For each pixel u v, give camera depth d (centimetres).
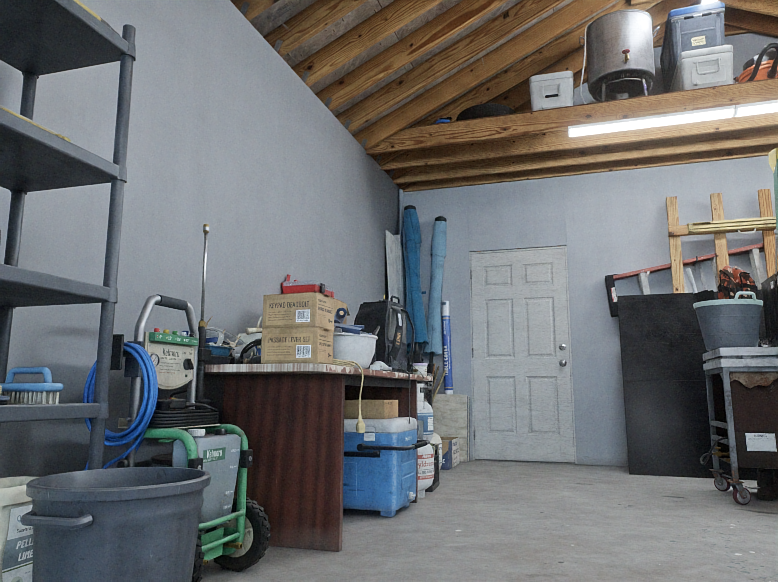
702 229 540.0
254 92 364.7
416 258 609.4
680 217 571.7
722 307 384.8
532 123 510.8
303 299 239.4
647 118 478.3
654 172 585.0
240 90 349.5
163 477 166.4
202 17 317.2
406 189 654.9
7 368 201.5
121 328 251.1
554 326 590.8
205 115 315.2
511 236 616.7
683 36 508.1
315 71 434.6
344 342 283.2
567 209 604.2
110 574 130.2
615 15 501.2
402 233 630.2
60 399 220.8
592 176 602.0
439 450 461.6
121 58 191.3
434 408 599.1
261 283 361.6
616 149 566.8
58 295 168.6
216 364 253.7
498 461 584.7
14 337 204.4
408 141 542.3
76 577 129.0
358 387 382.5
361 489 321.0
